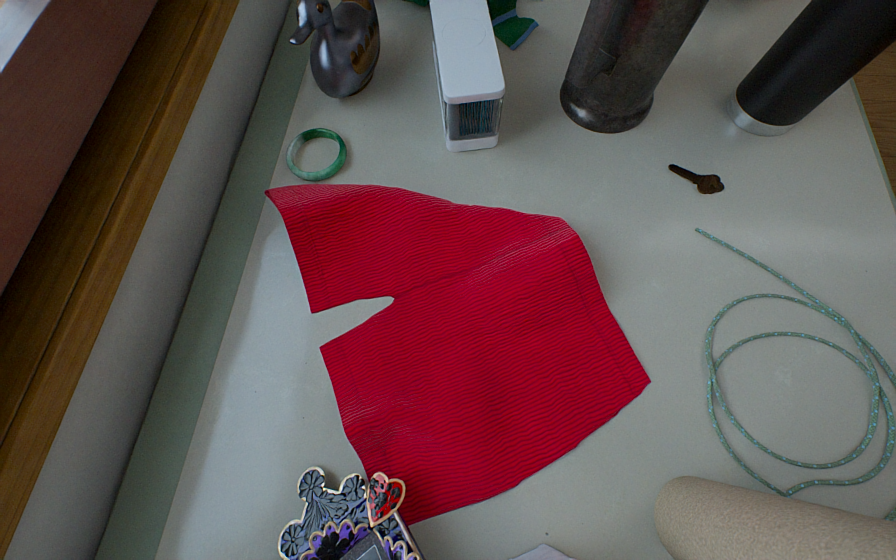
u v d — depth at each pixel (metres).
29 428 0.250
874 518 0.163
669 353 0.330
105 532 0.303
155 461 0.319
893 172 1.384
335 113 0.441
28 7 0.266
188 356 0.349
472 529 0.291
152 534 0.300
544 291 0.331
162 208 0.354
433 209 0.367
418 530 0.292
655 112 0.421
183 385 0.340
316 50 0.388
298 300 0.363
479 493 0.294
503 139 0.418
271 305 0.362
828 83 0.336
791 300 0.339
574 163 0.403
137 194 0.314
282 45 0.486
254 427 0.324
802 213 0.370
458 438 0.299
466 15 0.373
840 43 0.306
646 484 0.296
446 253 0.364
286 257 0.379
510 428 0.311
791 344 0.328
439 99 0.442
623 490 0.295
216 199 0.426
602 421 0.310
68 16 0.280
